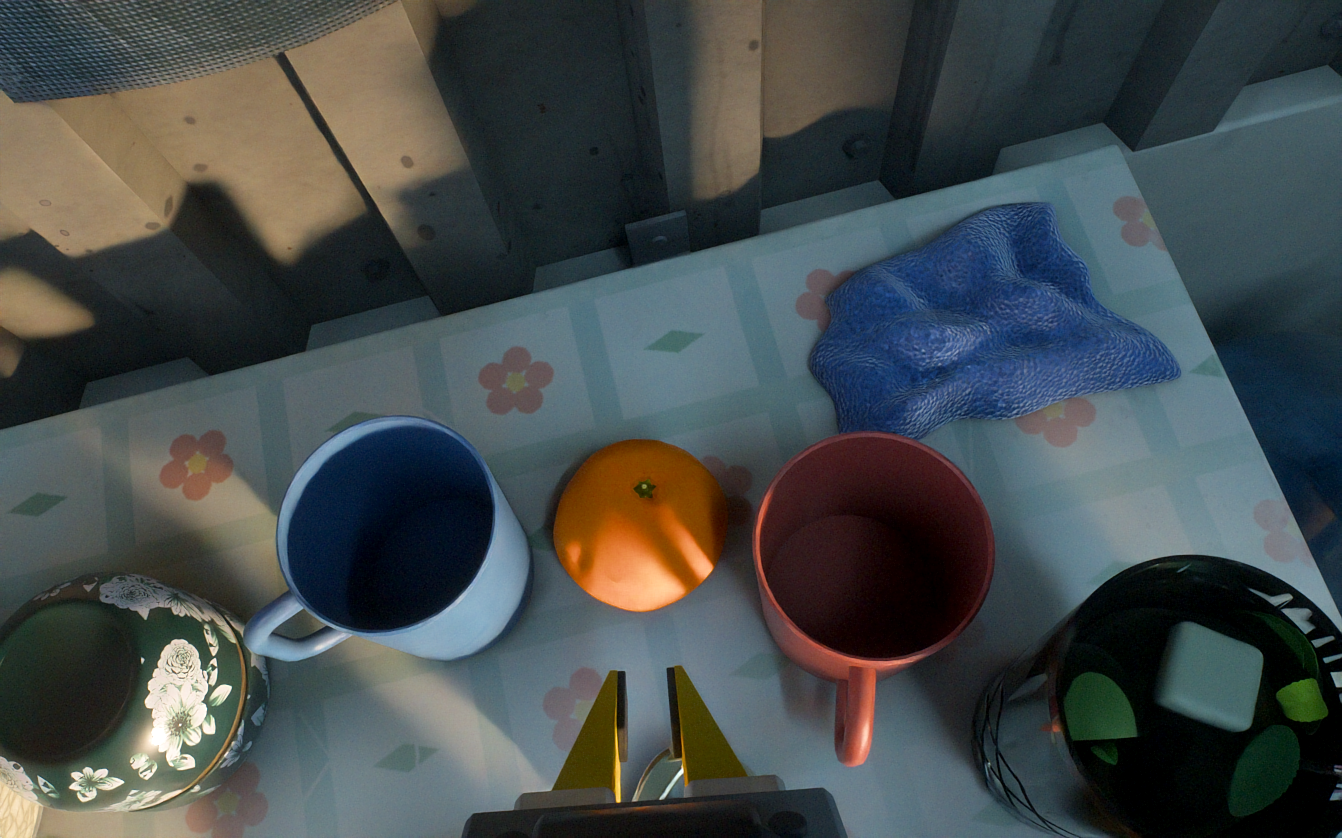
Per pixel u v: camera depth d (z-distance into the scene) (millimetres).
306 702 445
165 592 390
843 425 460
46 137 375
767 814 169
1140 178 597
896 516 432
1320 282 825
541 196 516
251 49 225
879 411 447
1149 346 452
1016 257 474
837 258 494
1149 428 454
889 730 422
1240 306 832
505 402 484
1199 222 670
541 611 450
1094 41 506
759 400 474
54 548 479
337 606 400
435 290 530
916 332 448
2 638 374
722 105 448
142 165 416
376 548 457
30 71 221
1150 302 473
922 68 474
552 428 478
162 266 459
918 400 442
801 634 348
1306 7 521
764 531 383
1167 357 454
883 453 381
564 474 470
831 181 565
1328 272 808
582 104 460
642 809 147
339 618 385
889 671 372
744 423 470
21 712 366
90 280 493
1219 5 466
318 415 490
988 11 433
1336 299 871
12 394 526
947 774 414
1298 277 803
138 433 495
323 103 392
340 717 442
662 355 485
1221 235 696
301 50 366
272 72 401
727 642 439
